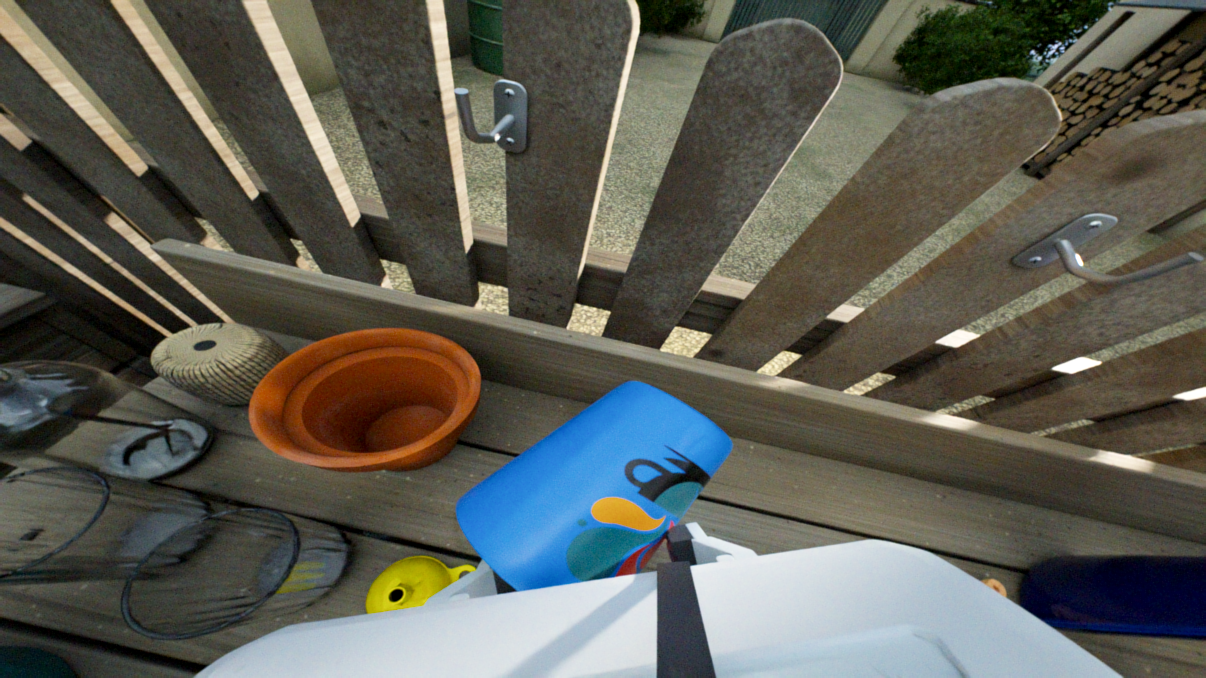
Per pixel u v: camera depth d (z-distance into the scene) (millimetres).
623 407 175
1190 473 302
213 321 647
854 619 89
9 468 408
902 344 364
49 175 403
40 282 653
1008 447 301
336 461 210
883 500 368
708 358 449
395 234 373
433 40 225
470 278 411
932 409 448
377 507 295
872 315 342
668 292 367
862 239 279
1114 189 220
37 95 315
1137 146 201
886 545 117
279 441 214
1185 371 324
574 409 385
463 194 327
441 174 303
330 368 276
